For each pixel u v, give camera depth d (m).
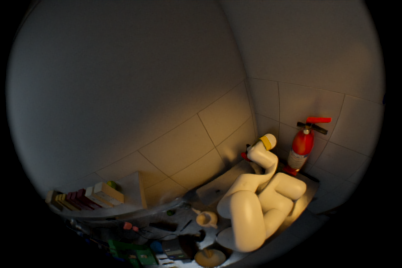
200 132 0.502
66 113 0.243
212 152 0.561
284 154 0.537
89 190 0.183
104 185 0.226
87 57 0.267
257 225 0.095
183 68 0.422
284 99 0.417
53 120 0.205
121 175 0.366
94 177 0.300
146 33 0.344
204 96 0.479
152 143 0.414
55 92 0.210
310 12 0.164
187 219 0.410
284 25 0.268
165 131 0.431
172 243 0.192
